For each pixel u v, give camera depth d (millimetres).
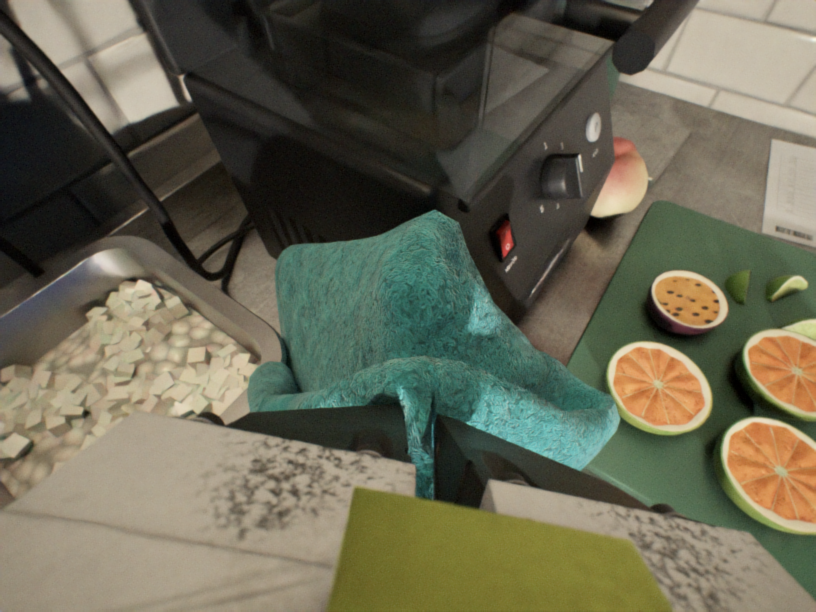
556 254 356
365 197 244
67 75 329
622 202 424
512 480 70
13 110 314
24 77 310
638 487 309
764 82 528
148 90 379
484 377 130
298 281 224
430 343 135
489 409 127
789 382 313
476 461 79
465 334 139
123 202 408
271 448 60
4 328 253
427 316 131
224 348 264
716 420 334
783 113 539
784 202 477
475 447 92
